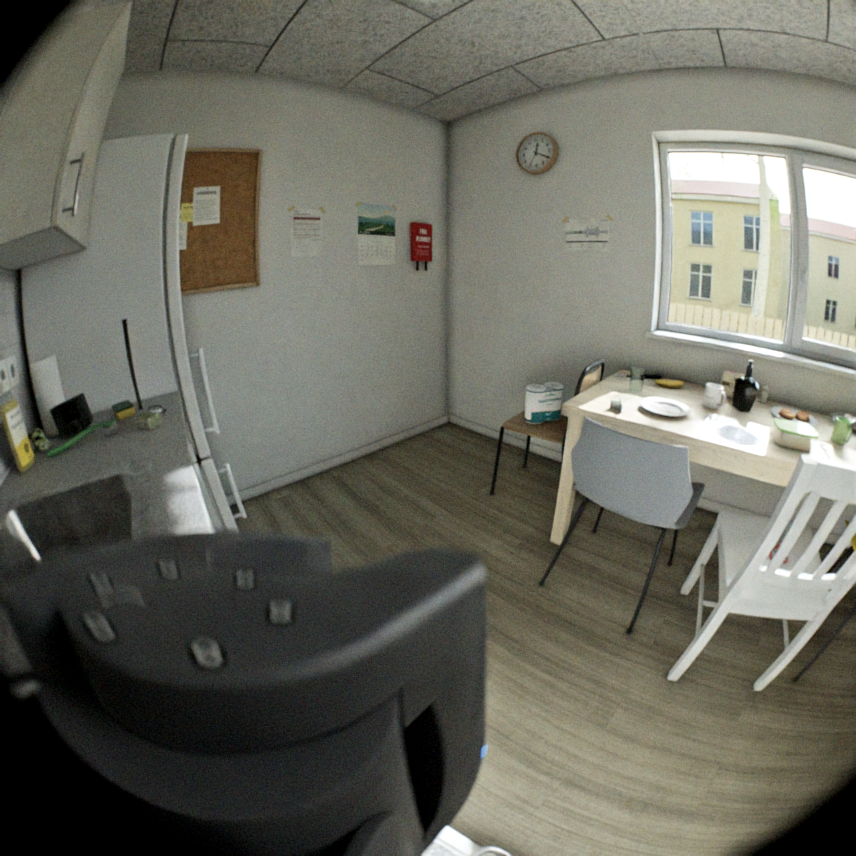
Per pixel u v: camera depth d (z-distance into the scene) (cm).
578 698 74.0
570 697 74.9
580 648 94.0
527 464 227.2
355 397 223.6
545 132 177.0
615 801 33.7
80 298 57.1
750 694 53.7
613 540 150.0
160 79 72.7
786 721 34.2
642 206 154.6
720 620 64.0
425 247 235.3
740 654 72.0
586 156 165.9
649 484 88.8
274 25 77.1
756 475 87.2
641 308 170.9
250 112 121.9
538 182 191.5
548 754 55.2
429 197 231.4
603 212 170.5
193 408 96.9
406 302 239.3
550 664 88.9
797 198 103.5
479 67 143.3
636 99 133.4
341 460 222.3
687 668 75.1
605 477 99.9
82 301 58.0
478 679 6.3
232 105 112.4
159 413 68.0
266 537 8.6
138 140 55.2
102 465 41.9
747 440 92.5
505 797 41.5
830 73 43.6
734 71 88.4
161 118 85.9
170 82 78.3
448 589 5.6
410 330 247.6
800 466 47.0
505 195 209.9
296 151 151.3
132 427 60.3
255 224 146.8
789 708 38.6
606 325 187.4
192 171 111.5
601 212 171.3
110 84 29.9
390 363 240.2
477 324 253.3
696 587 111.4
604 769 46.3
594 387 152.0
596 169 164.8
